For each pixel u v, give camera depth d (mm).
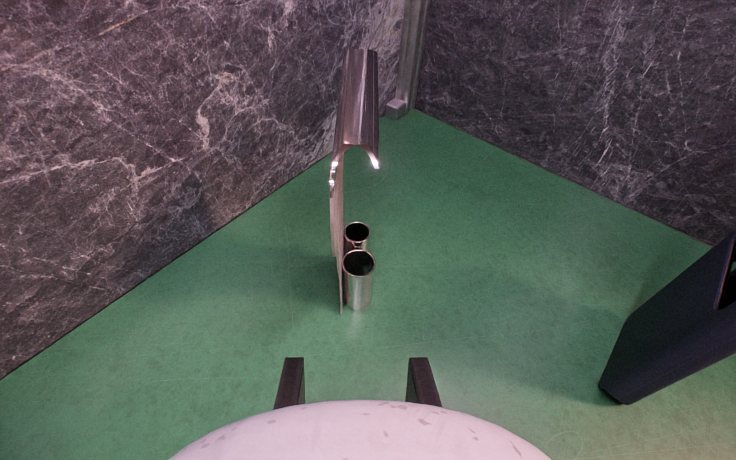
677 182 339
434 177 405
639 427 249
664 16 281
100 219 258
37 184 218
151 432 242
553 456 237
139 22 215
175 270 322
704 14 267
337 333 288
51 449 235
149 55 228
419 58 435
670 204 353
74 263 260
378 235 351
